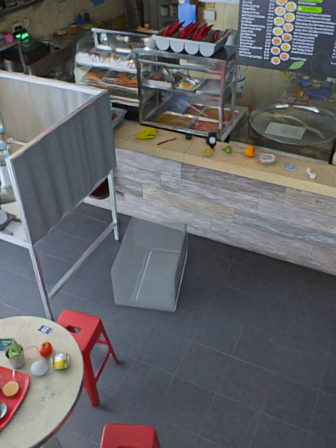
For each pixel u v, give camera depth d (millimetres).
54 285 3643
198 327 3284
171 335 3233
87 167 3233
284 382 2924
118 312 3409
